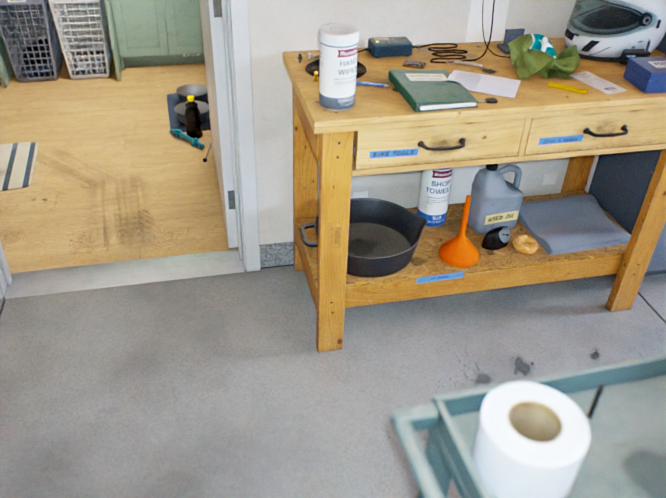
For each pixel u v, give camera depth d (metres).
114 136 3.620
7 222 2.920
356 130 1.795
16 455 1.941
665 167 2.154
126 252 2.762
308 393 2.162
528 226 2.503
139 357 2.274
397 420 1.030
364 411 2.107
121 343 2.327
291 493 1.862
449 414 1.040
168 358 2.274
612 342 2.394
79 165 3.350
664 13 2.084
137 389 2.157
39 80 4.206
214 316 2.454
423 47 2.251
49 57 4.132
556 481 0.925
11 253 2.737
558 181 2.765
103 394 2.137
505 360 2.307
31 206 3.030
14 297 2.512
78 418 2.056
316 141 1.917
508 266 2.319
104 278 2.611
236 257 2.745
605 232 2.468
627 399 1.139
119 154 3.455
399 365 2.274
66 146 3.512
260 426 2.049
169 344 2.329
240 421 2.062
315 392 2.166
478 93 1.938
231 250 2.788
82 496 1.838
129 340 2.340
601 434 1.077
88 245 2.795
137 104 3.969
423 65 2.100
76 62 4.187
